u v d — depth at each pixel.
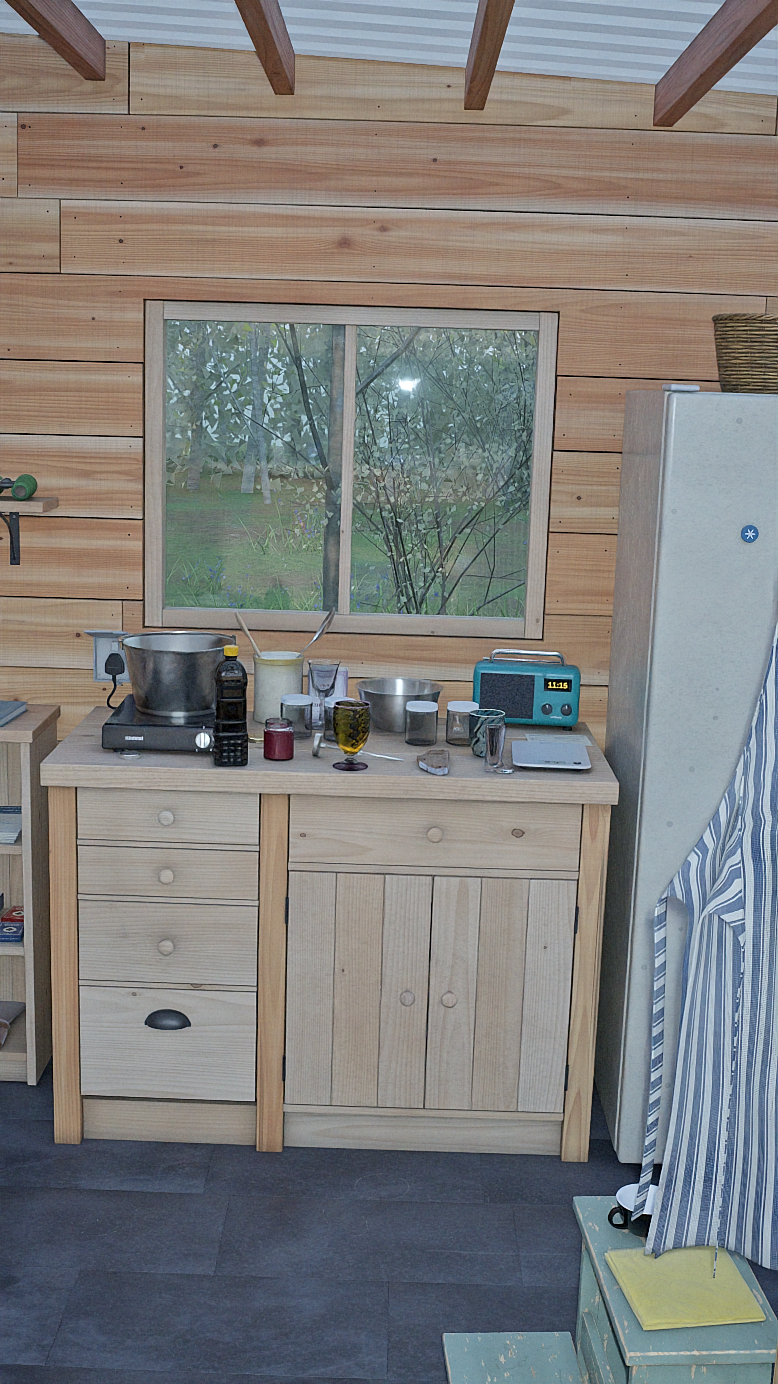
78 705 3.795
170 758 3.283
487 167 3.532
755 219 3.547
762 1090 1.735
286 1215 3.145
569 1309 2.845
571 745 3.446
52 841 3.267
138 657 3.368
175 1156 3.373
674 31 2.991
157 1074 3.371
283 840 3.261
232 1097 3.380
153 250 3.578
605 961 3.622
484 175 3.535
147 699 3.396
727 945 1.756
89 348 3.621
